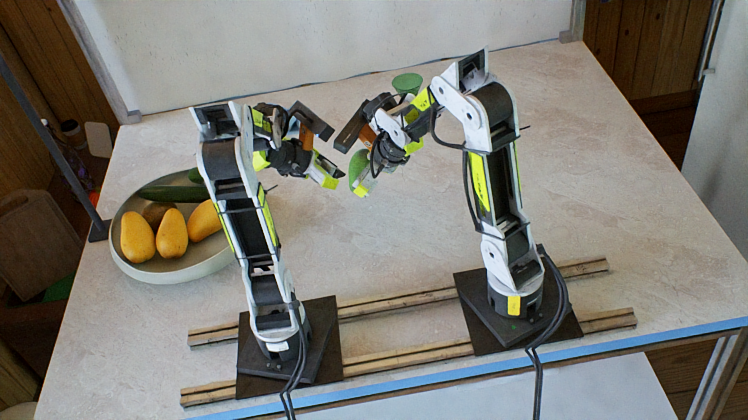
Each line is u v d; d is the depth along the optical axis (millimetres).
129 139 1750
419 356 1092
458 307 1192
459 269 1258
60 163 1330
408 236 1342
